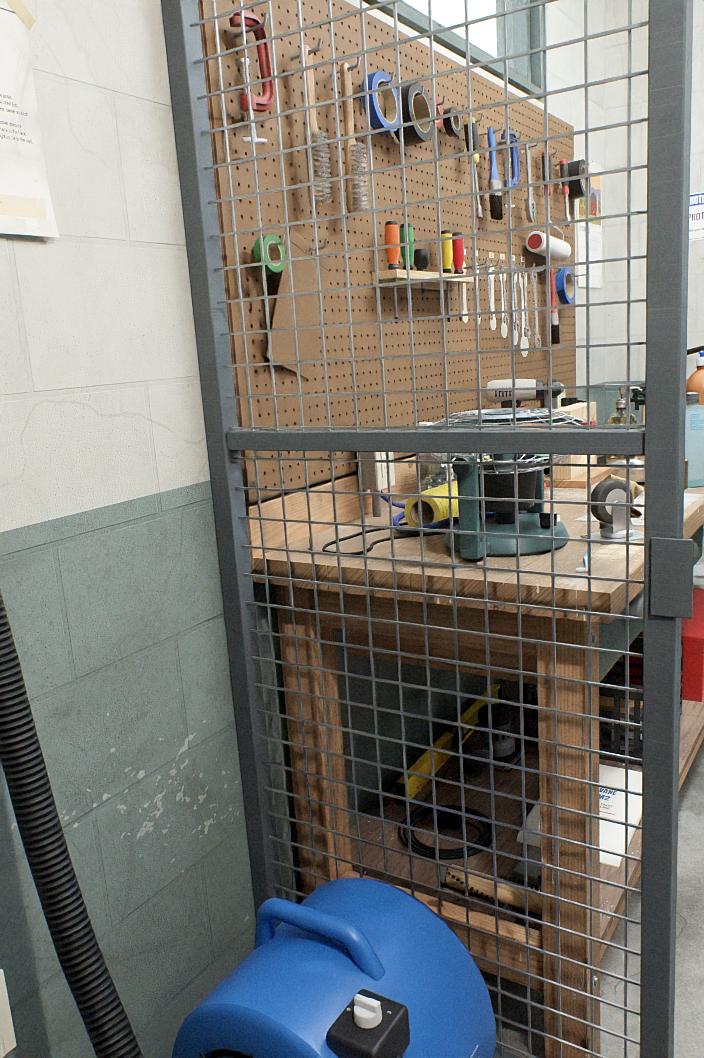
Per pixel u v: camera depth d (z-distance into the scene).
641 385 1.035
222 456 1.394
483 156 2.195
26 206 1.090
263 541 1.415
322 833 1.613
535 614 1.235
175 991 1.427
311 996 1.115
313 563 1.368
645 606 1.075
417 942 1.238
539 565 1.330
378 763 1.385
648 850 1.146
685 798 2.297
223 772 1.499
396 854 1.711
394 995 1.153
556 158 2.645
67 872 1.004
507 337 2.406
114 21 1.197
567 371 2.854
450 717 2.289
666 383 1.003
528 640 1.191
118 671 1.277
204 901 1.476
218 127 1.354
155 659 1.341
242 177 1.410
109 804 1.278
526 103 2.415
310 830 1.502
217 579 1.454
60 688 1.188
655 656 1.082
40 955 1.187
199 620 1.422
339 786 1.631
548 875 1.367
